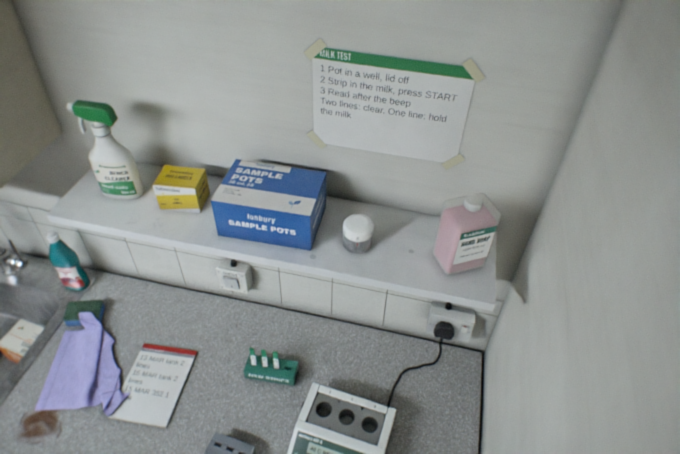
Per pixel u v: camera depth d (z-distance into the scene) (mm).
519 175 1002
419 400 1282
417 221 1100
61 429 1191
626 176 624
